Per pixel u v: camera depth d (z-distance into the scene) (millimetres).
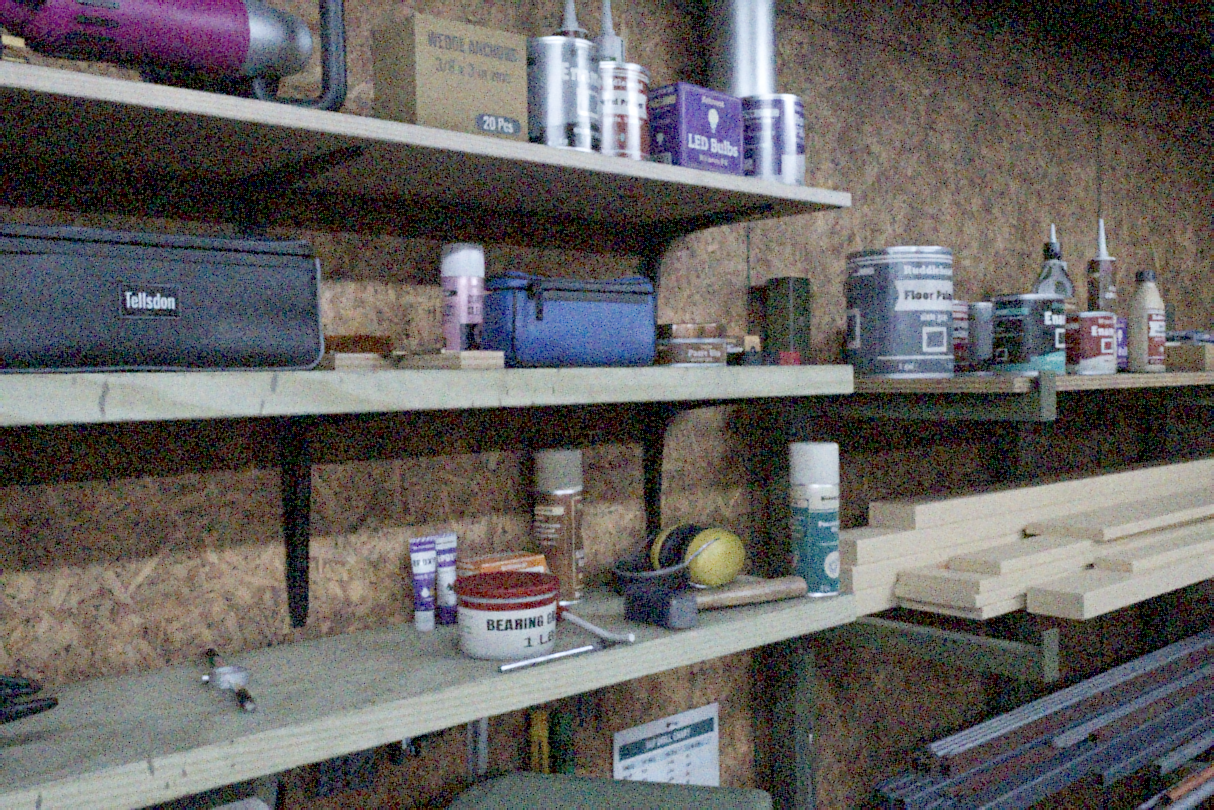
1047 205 2435
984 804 1742
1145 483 2373
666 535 1587
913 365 1657
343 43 1024
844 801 1961
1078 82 2528
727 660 1759
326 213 1301
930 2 2131
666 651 1268
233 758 933
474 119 1123
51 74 839
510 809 1256
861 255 1690
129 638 1156
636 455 1629
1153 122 2792
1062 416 2483
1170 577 1855
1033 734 2071
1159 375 1727
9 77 820
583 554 1479
